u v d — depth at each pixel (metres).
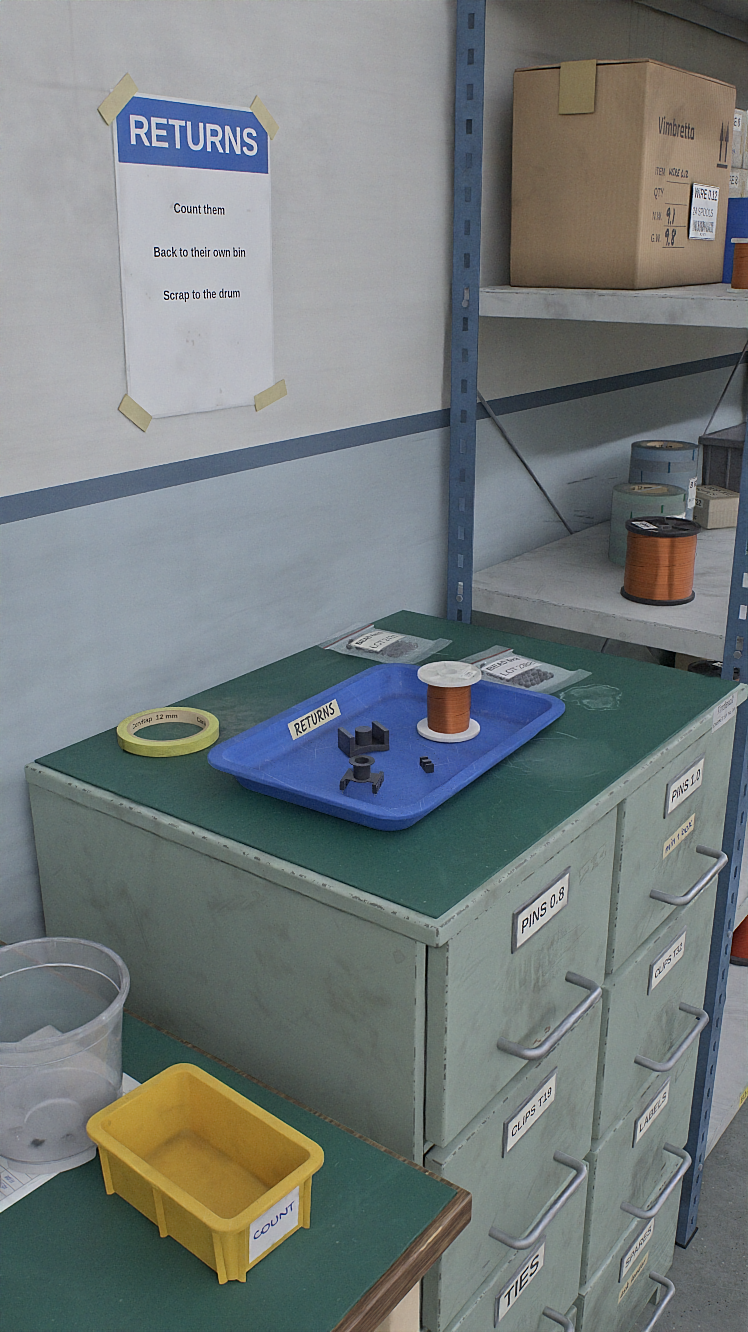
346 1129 0.875
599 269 1.495
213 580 1.321
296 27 1.246
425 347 1.553
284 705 1.264
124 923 1.107
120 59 1.076
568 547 1.866
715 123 1.586
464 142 1.471
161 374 1.194
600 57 1.760
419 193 1.475
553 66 1.452
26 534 1.104
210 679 1.350
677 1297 1.668
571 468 1.952
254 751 1.111
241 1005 1.033
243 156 1.221
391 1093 0.946
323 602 1.490
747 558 1.401
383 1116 0.960
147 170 1.125
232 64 1.186
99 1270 0.748
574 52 1.699
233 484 1.315
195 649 1.320
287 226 1.299
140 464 1.199
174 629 1.287
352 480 1.486
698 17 1.934
